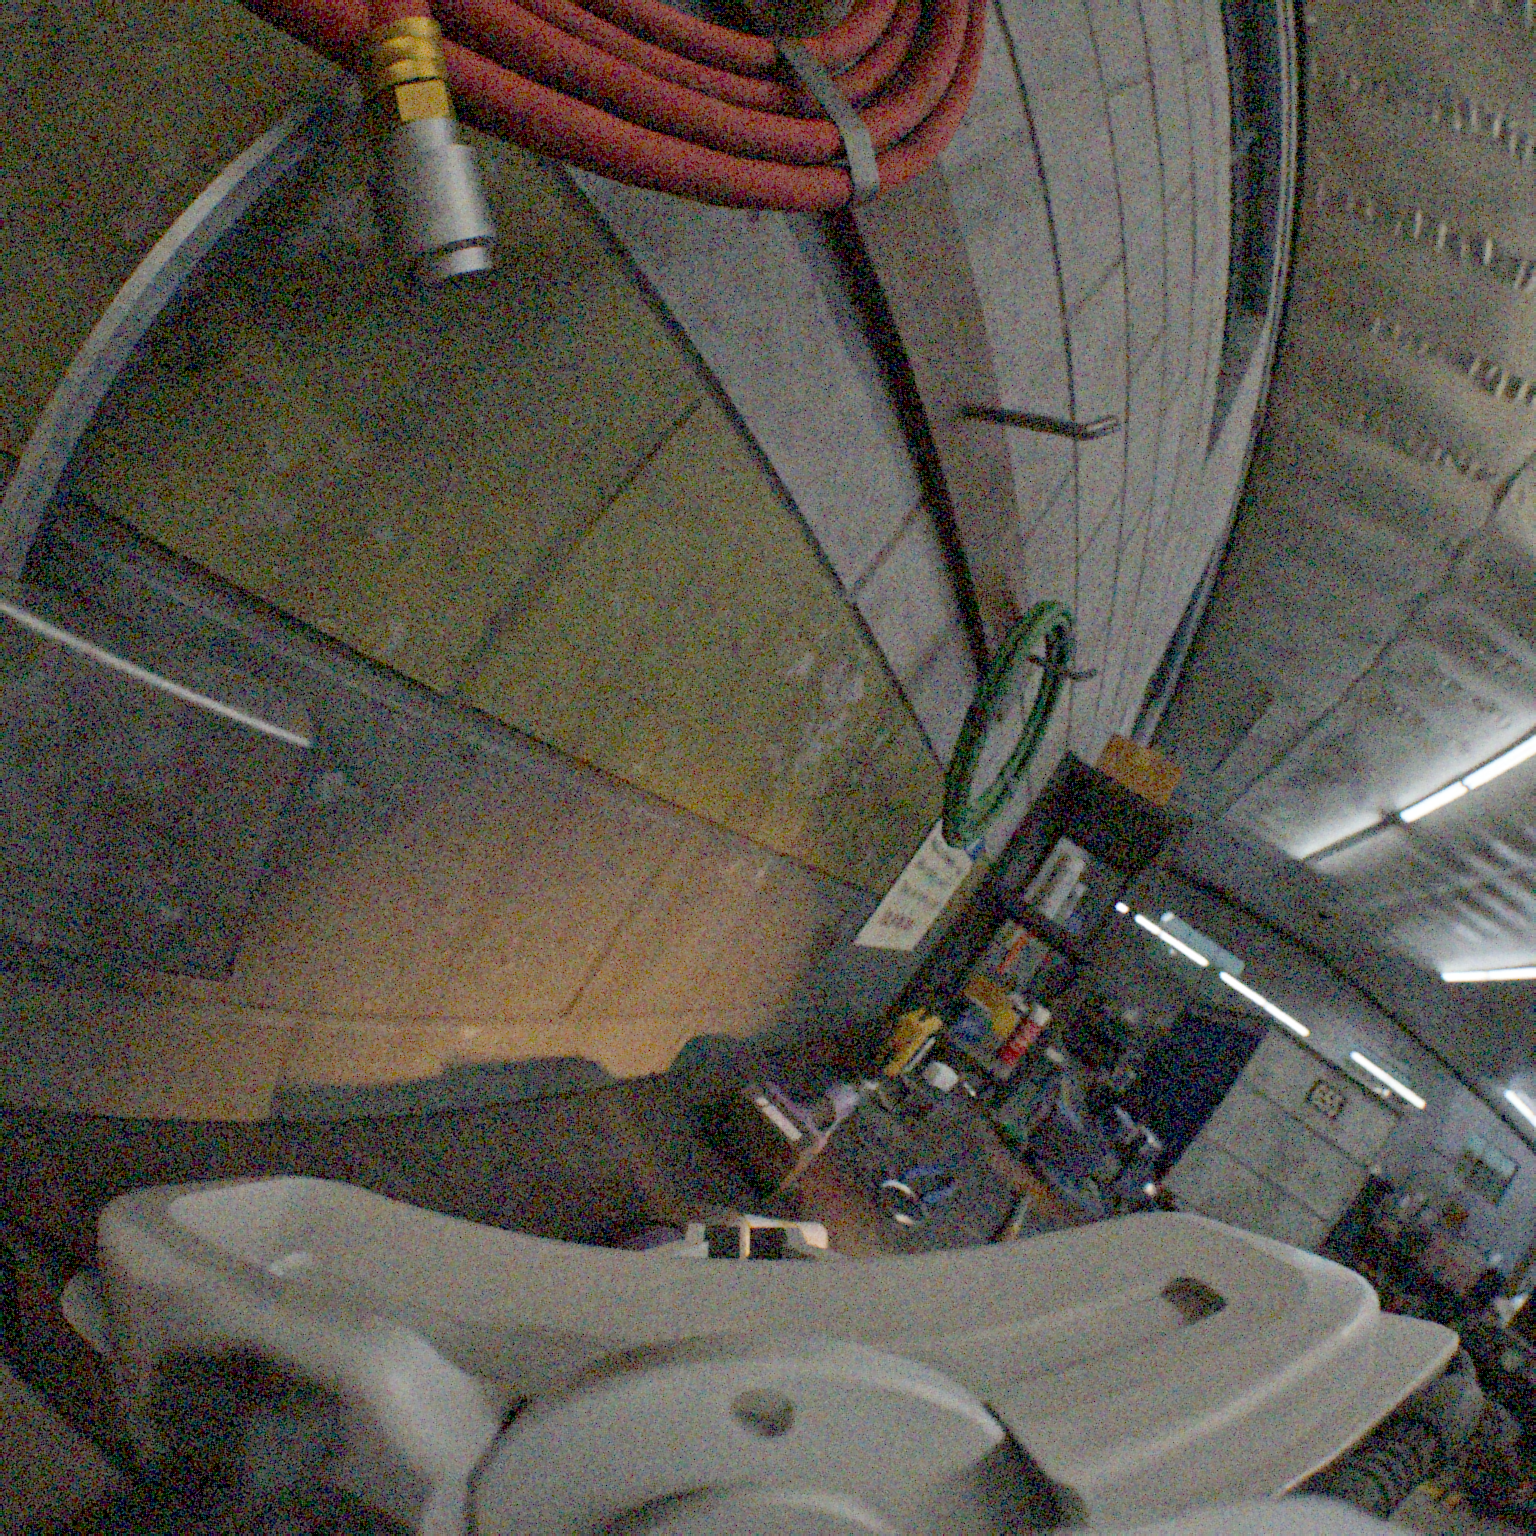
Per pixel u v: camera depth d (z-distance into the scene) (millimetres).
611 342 181
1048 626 527
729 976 575
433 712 217
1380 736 3552
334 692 175
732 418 248
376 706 192
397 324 121
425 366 137
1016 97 198
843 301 242
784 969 684
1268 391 1985
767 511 297
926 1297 68
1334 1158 2192
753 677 365
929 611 491
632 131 75
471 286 130
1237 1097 2669
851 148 112
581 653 259
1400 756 3491
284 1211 53
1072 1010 1238
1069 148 258
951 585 496
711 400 234
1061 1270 71
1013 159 239
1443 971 5219
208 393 86
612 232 149
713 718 357
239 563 123
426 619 191
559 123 64
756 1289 71
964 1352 53
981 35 99
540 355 165
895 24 94
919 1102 970
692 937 476
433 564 182
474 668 223
